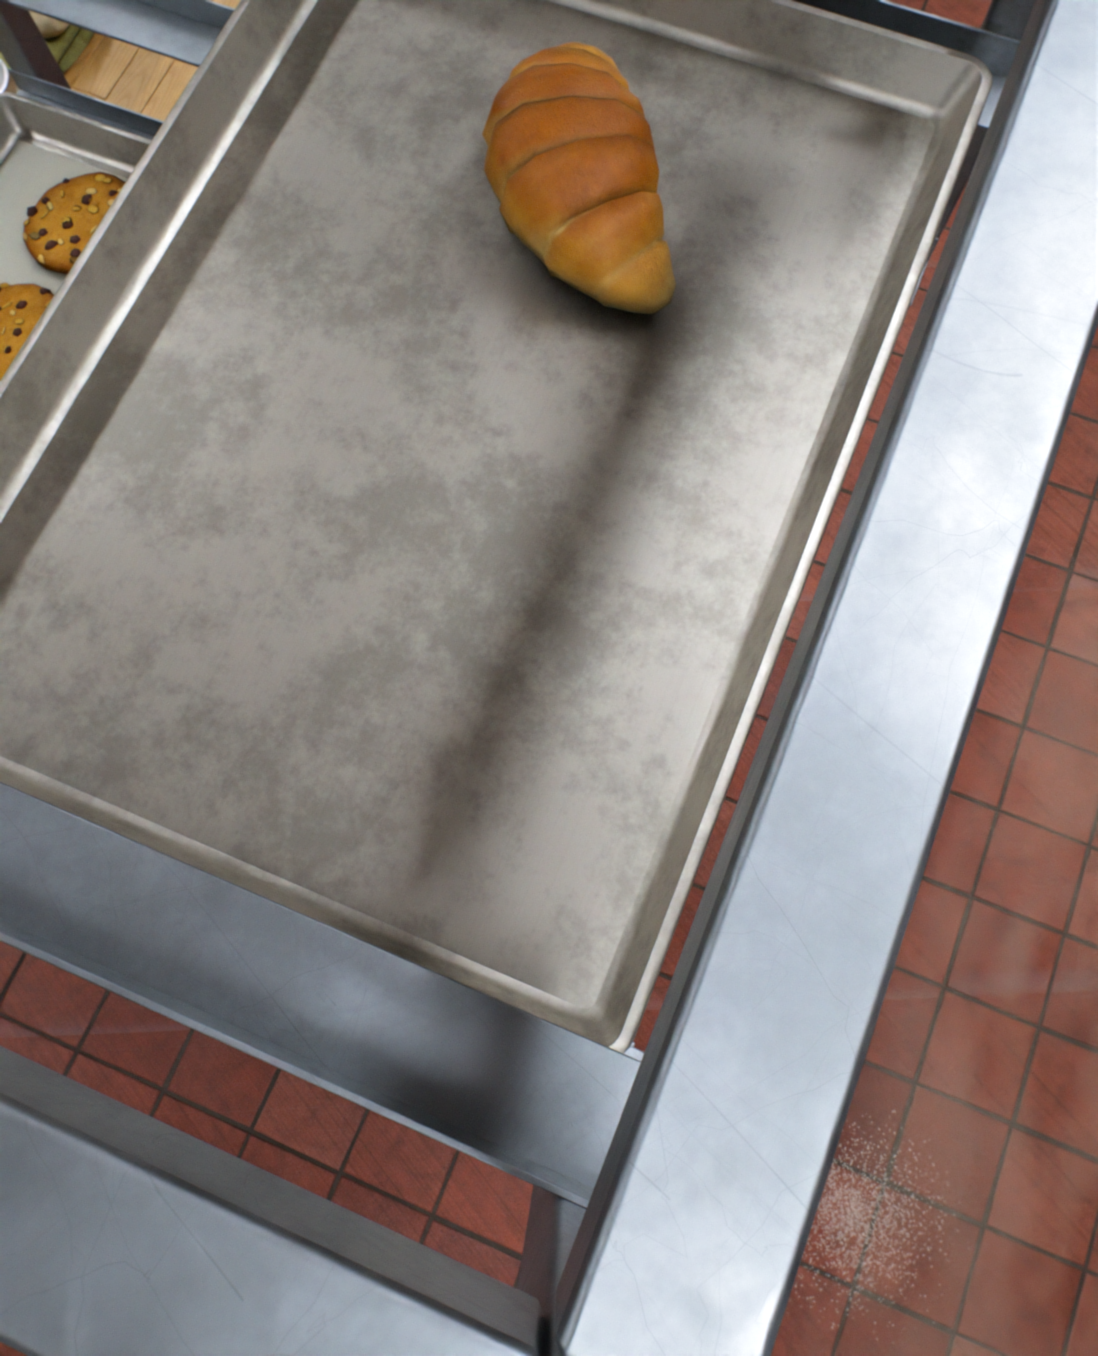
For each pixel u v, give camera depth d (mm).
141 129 793
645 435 440
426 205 473
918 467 158
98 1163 133
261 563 426
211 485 436
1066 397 161
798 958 138
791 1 472
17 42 761
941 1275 1590
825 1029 136
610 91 435
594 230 425
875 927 139
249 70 487
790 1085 134
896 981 1709
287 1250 130
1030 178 172
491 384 448
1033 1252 1597
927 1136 1644
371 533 429
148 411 446
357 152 482
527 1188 1631
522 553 426
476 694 410
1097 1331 1567
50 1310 128
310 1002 258
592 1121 250
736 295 458
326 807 398
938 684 148
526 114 428
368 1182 1637
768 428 440
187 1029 1703
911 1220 1612
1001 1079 1665
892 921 139
